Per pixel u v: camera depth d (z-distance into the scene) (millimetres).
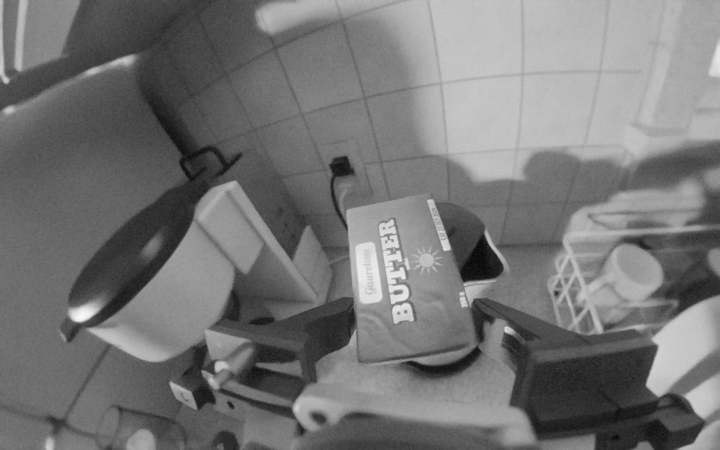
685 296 168
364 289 125
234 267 272
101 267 169
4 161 157
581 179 280
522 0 168
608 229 314
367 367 345
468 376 285
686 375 88
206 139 436
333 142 369
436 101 283
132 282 149
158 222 192
